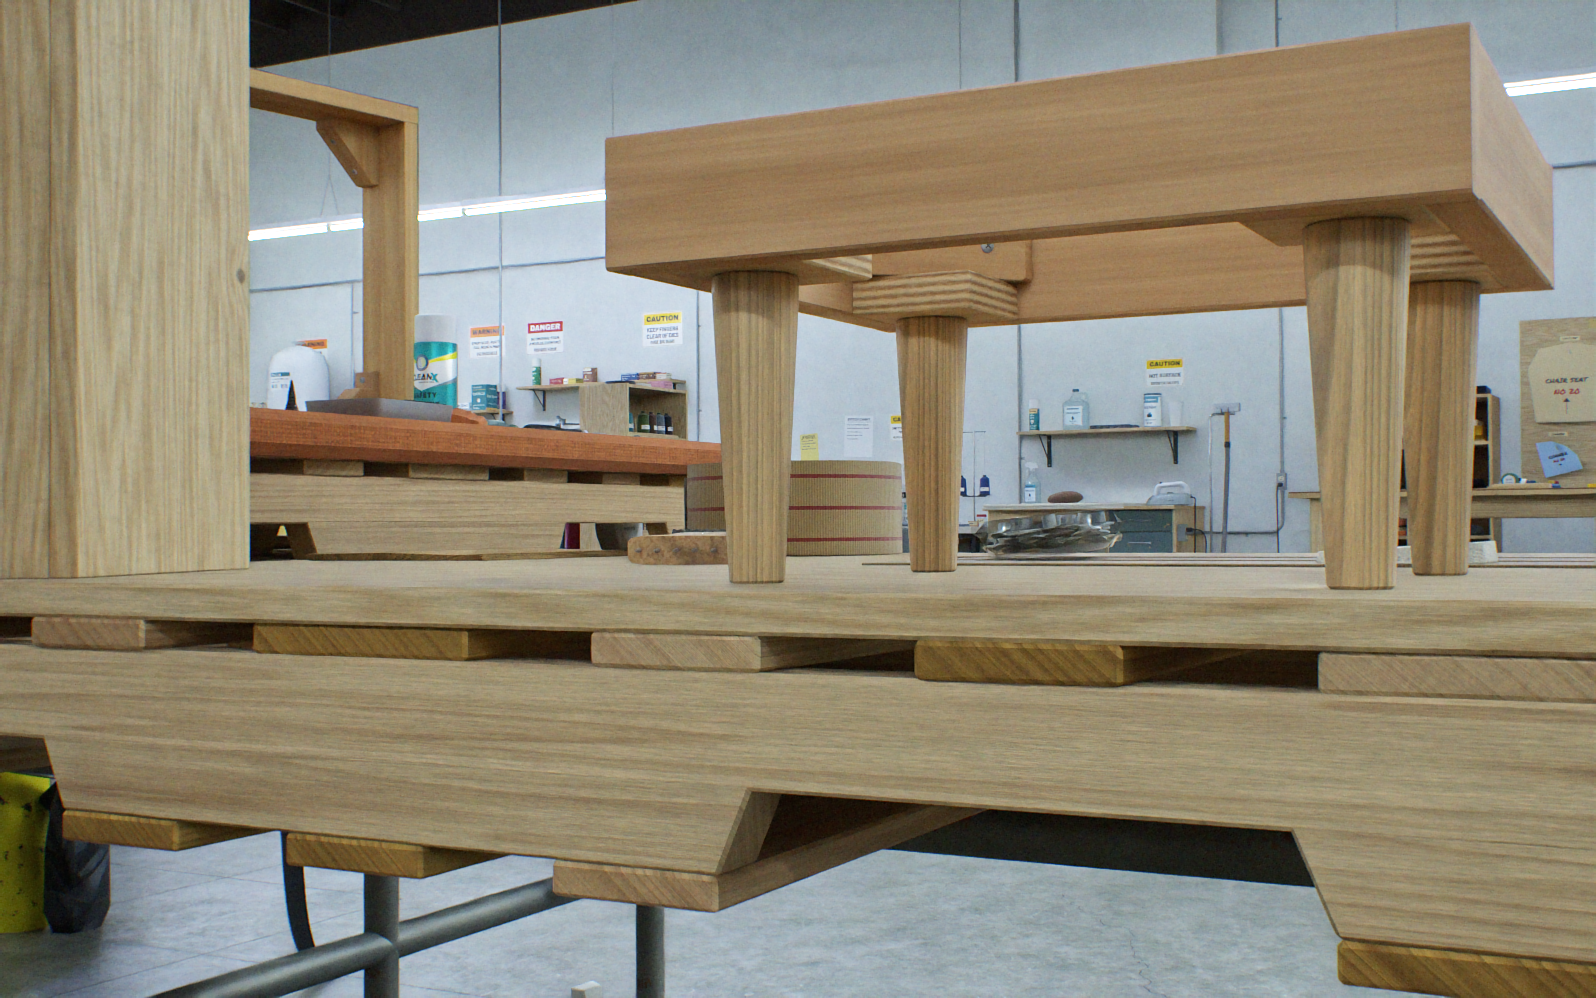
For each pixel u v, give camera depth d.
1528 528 9.840
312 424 1.772
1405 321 0.722
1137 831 1.031
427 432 1.928
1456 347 0.901
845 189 0.788
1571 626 0.598
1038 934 3.286
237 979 1.860
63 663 0.958
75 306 1.046
